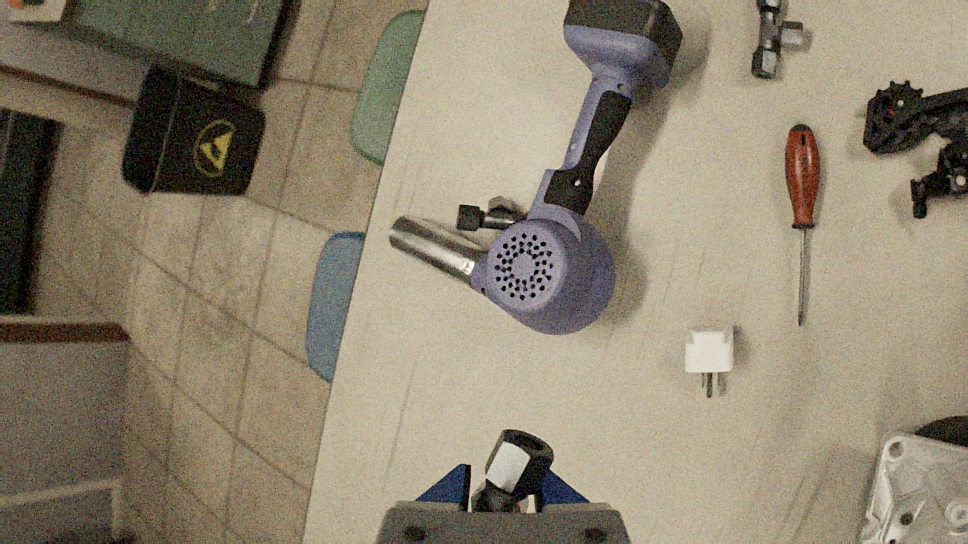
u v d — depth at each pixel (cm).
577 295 36.2
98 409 186.5
